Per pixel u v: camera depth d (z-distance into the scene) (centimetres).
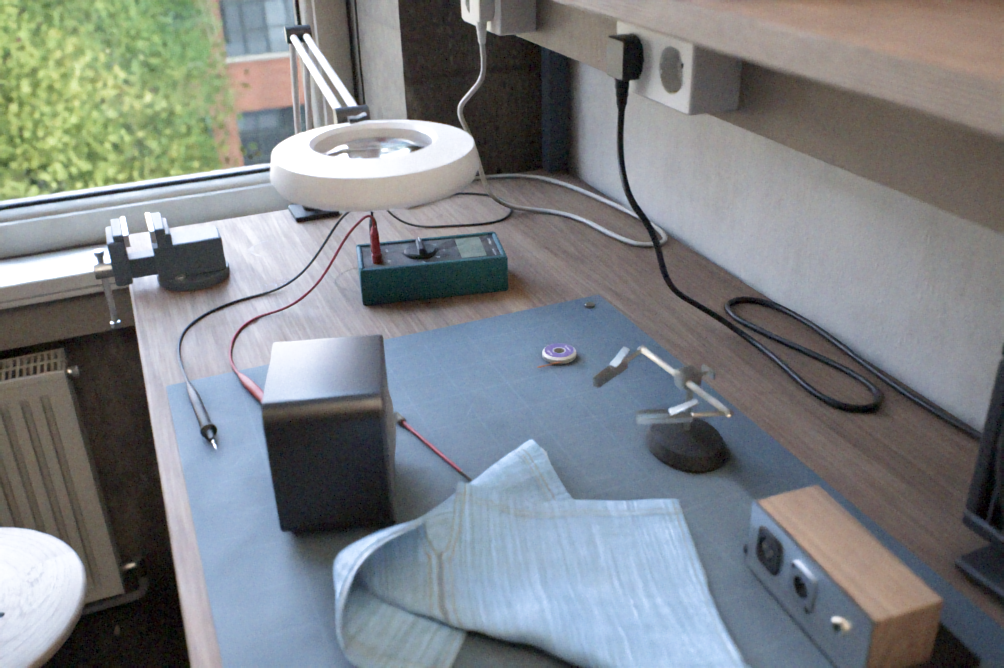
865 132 68.8
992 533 68.8
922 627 60.2
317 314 112.9
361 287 113.4
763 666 63.4
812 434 87.9
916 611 59.3
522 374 98.6
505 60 157.3
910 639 60.3
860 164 69.9
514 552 72.3
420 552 70.8
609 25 99.9
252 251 130.8
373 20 161.5
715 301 113.1
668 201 132.8
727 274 119.9
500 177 155.3
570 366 99.8
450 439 88.3
